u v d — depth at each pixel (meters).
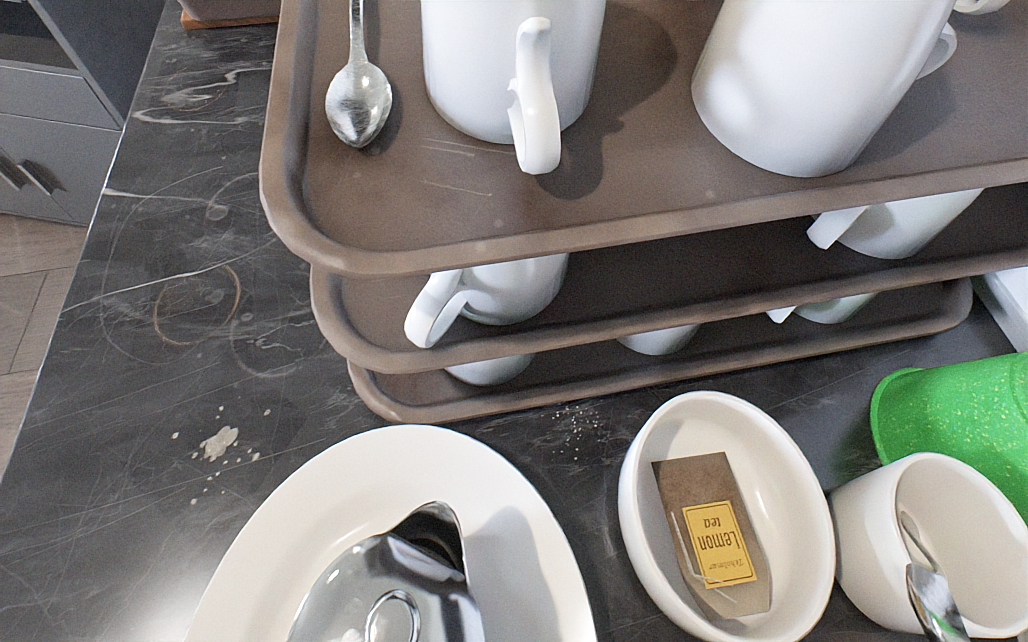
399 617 0.202
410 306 0.287
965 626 0.236
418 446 0.316
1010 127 0.248
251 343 0.370
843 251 0.314
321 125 0.237
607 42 0.274
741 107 0.220
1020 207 0.335
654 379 0.348
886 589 0.266
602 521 0.316
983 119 0.250
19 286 1.225
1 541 0.303
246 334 0.374
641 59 0.268
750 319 0.385
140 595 0.291
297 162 0.220
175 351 0.366
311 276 0.283
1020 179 0.216
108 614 0.286
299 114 0.233
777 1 0.194
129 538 0.306
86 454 0.329
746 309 0.279
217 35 0.552
